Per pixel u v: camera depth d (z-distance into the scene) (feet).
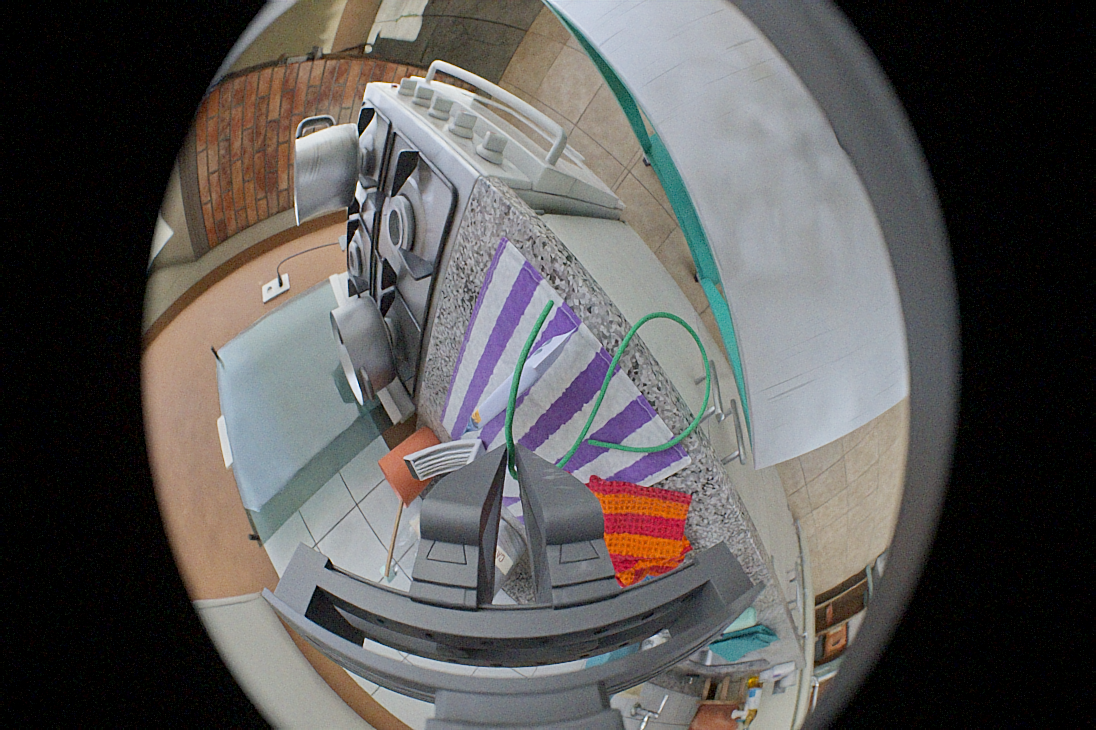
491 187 0.610
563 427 0.800
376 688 0.539
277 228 1.455
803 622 1.036
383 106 0.789
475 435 1.162
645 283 1.508
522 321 0.725
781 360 0.378
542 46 2.203
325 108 1.211
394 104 0.749
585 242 1.176
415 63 2.745
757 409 0.447
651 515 0.718
